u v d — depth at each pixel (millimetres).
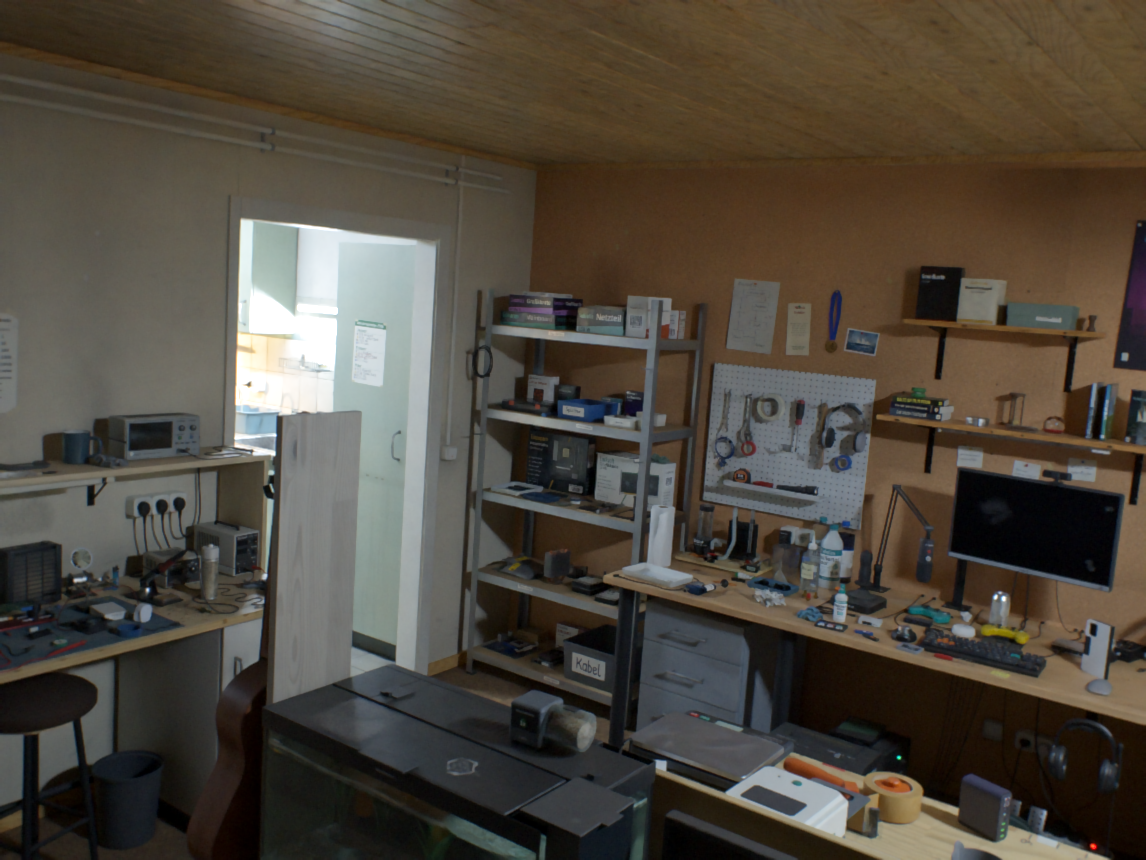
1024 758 3864
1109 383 3620
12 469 3052
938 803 2080
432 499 4711
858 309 4127
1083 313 3654
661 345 4242
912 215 3981
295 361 6146
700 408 4573
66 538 3366
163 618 3117
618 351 4808
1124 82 2565
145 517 3506
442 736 1719
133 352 3467
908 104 2995
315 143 3952
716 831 1476
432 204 4489
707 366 4540
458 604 4972
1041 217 3715
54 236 3210
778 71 2689
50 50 3084
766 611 3687
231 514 3748
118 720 3564
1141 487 3582
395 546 4899
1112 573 3360
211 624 3122
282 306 6043
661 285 4652
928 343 3975
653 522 4197
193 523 3738
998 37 2233
